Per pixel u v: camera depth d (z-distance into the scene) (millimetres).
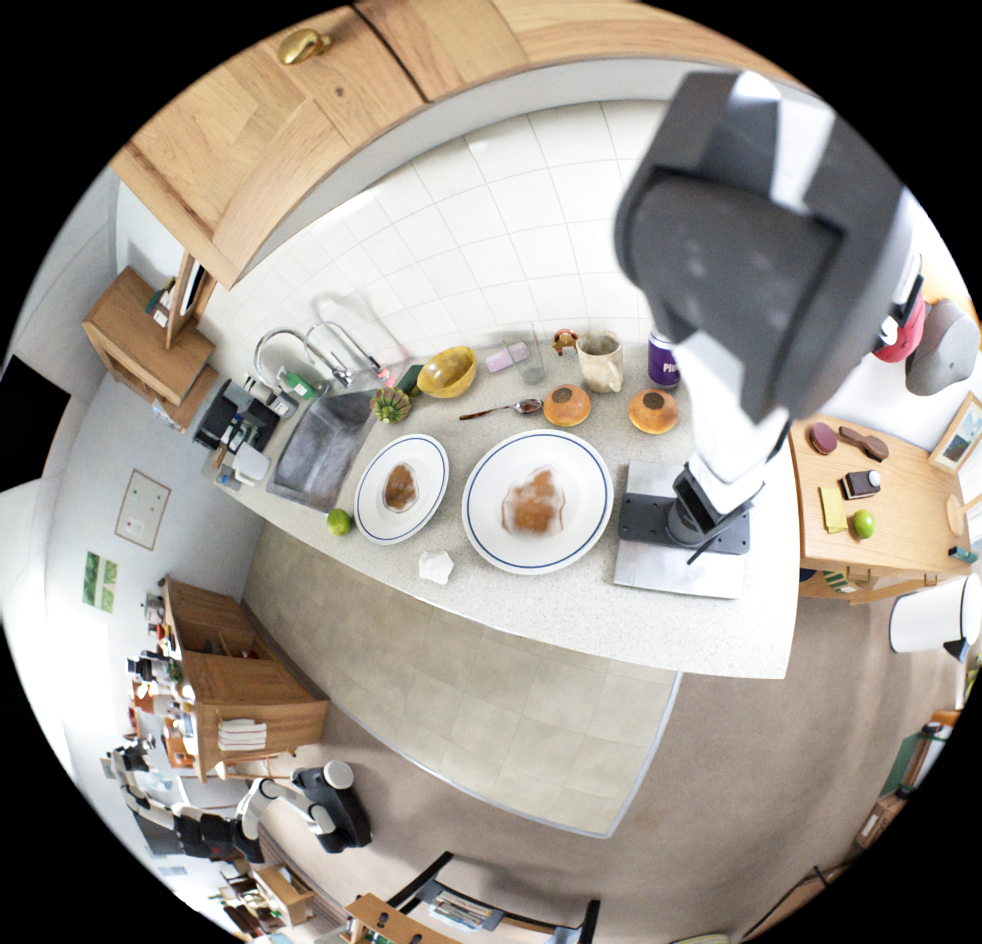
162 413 885
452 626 1364
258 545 2397
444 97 59
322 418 1041
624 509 390
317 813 781
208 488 1877
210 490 1899
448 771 1027
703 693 829
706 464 178
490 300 552
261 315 678
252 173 81
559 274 447
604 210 297
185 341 702
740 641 272
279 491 822
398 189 313
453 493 540
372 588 1632
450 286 535
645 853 503
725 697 776
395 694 1301
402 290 564
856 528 282
